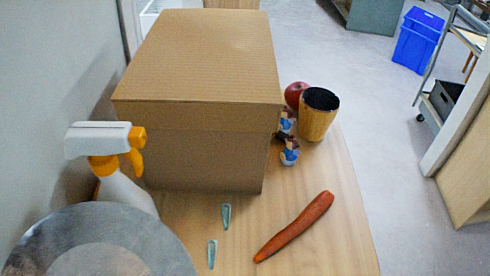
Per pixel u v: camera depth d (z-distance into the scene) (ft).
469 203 4.142
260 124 1.201
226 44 1.438
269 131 1.230
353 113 6.627
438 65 9.019
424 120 6.662
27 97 0.936
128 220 0.823
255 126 1.209
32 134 0.986
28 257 0.689
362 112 6.679
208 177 1.496
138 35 2.143
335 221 1.511
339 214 1.543
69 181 1.299
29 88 0.944
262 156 1.380
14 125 0.864
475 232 4.376
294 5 11.487
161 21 1.623
